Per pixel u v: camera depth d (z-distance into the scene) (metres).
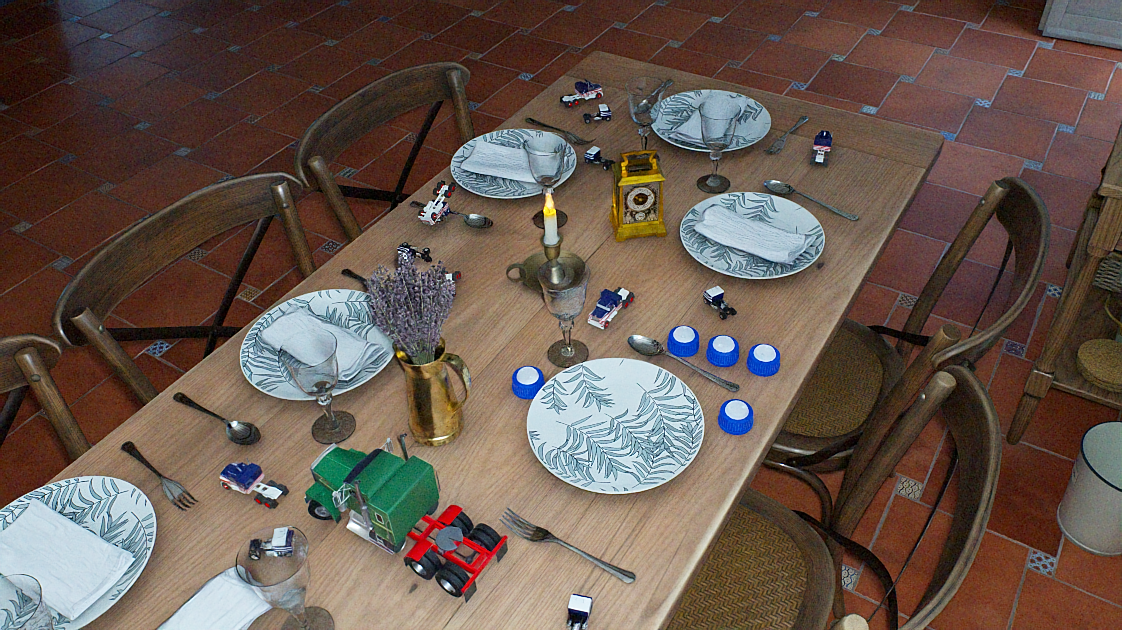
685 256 1.695
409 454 1.366
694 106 2.095
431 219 1.754
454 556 1.185
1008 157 3.273
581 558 1.219
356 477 1.196
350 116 1.970
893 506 2.174
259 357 1.519
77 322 1.486
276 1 4.603
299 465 1.358
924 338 1.827
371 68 4.003
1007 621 1.943
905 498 2.190
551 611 1.162
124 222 3.192
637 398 1.422
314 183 1.859
